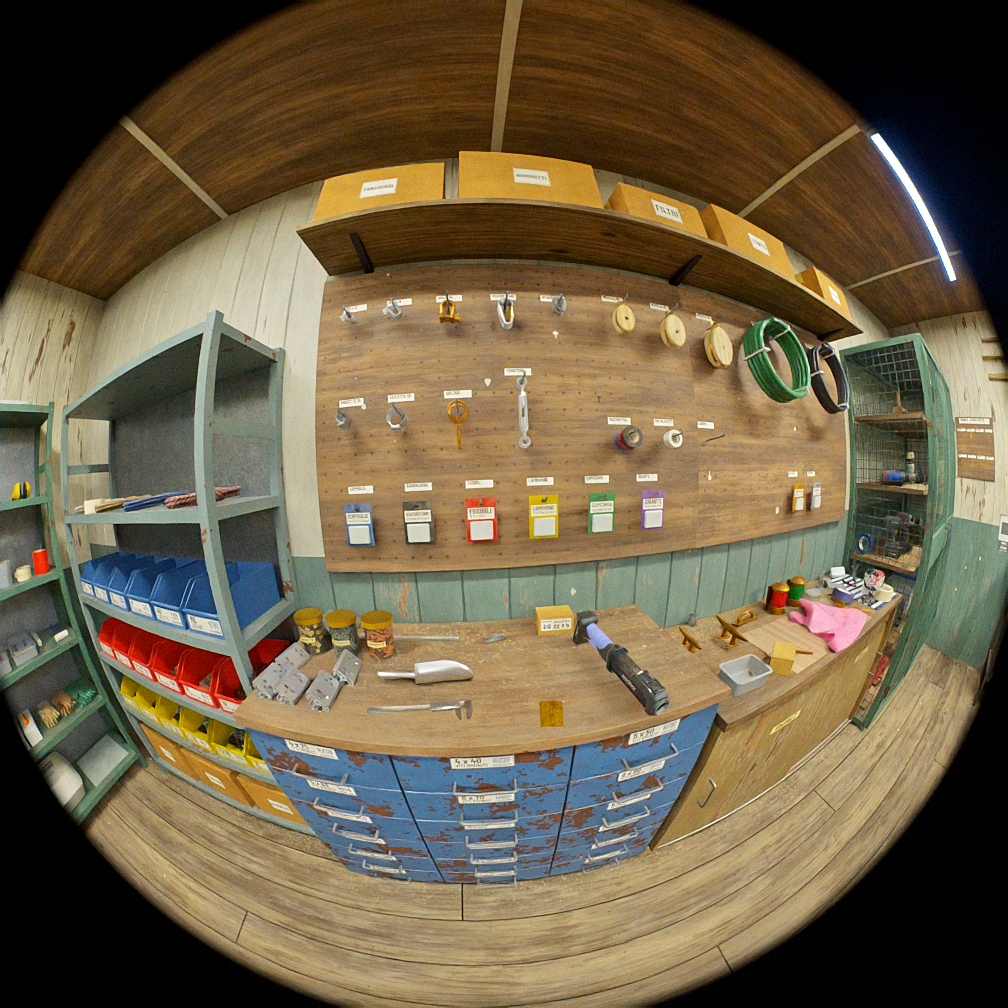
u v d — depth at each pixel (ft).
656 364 2.934
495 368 2.850
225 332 1.787
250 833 1.853
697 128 1.478
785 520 3.235
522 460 2.944
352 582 3.058
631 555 3.101
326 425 2.797
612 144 2.207
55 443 1.711
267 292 2.678
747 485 3.135
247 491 2.868
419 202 1.902
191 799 1.842
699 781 1.766
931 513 1.514
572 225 2.219
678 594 3.305
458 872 1.747
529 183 1.974
